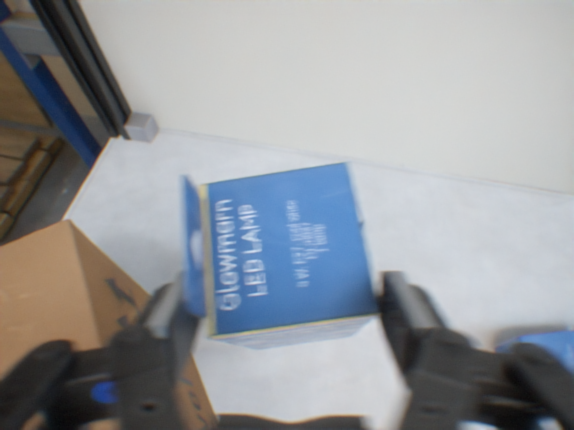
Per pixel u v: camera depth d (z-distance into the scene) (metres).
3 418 0.071
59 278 0.234
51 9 0.454
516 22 0.380
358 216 0.147
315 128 0.586
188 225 0.129
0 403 0.075
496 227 0.551
